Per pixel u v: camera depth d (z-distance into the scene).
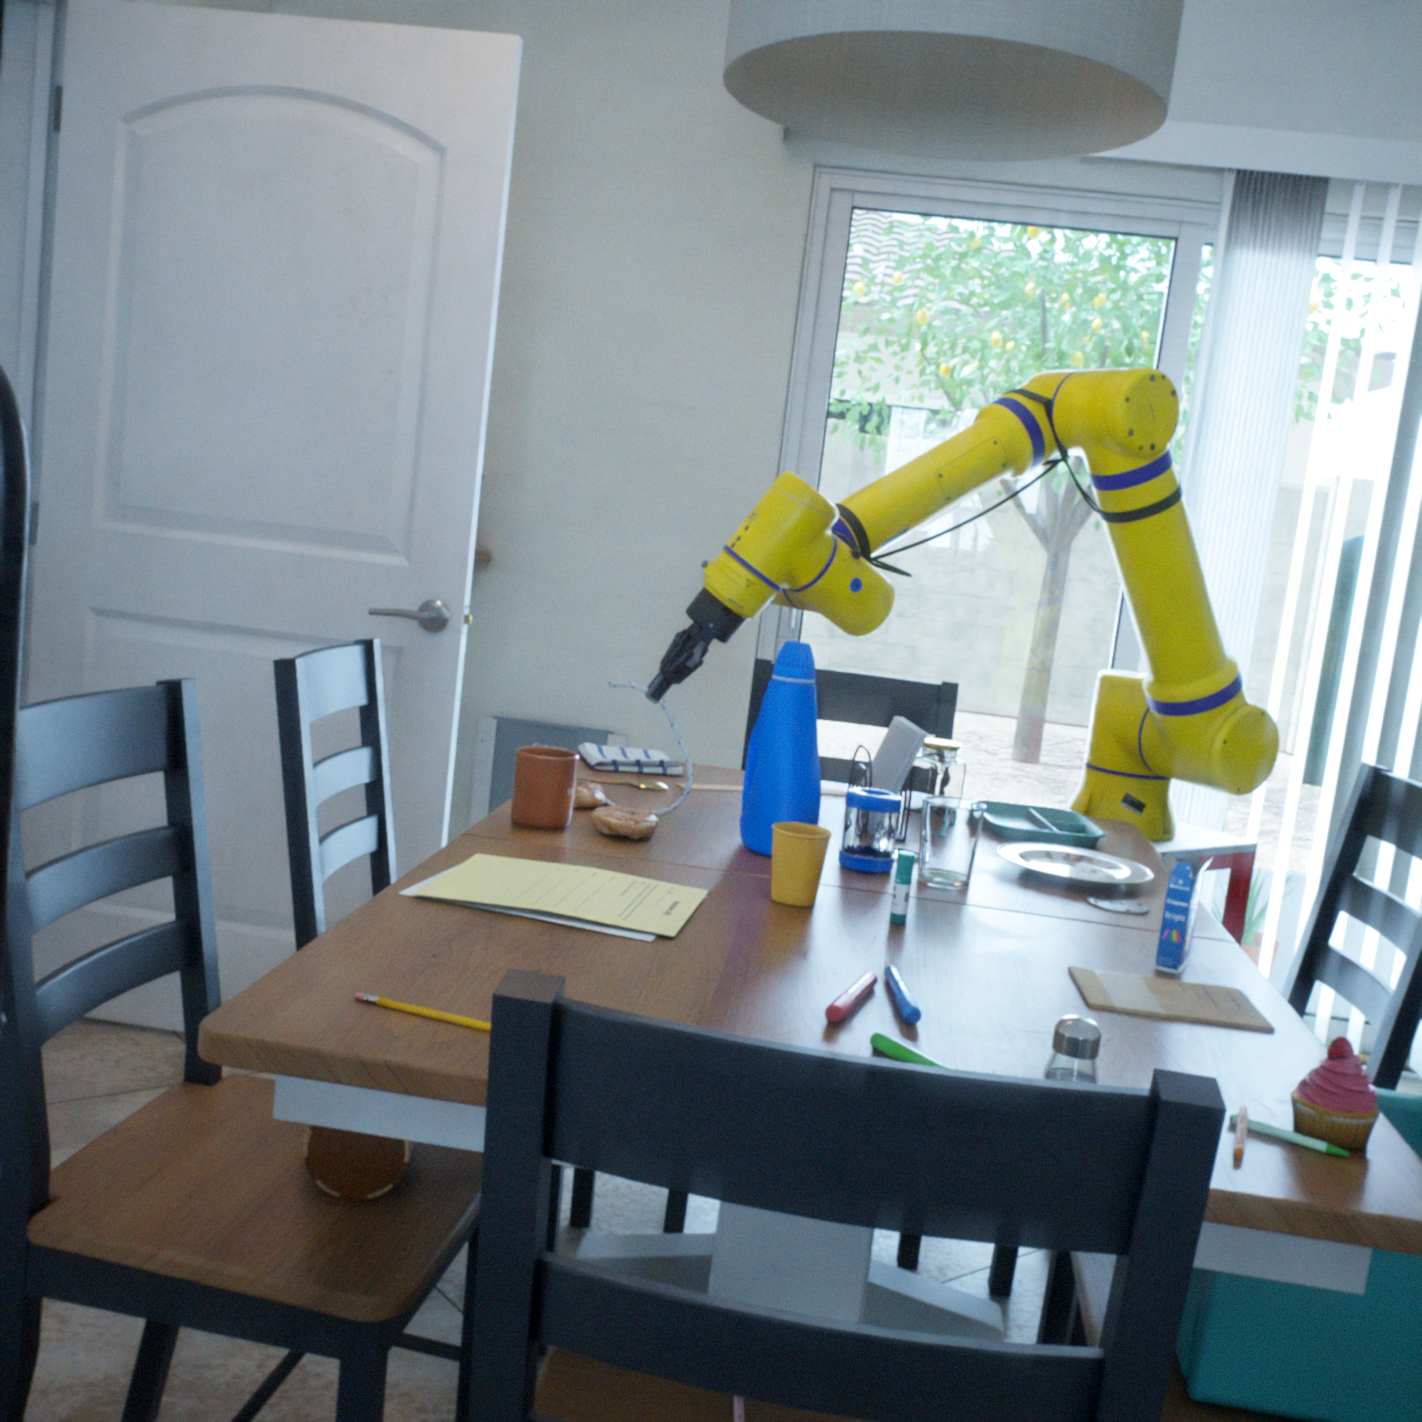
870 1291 2.270
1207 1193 0.775
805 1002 1.380
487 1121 0.827
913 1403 0.825
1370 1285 1.301
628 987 1.364
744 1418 1.246
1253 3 3.518
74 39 2.896
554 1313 0.860
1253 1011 1.502
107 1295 1.440
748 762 2.016
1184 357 3.646
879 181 3.669
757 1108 0.788
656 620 3.846
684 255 3.732
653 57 3.685
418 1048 1.160
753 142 3.682
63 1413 1.873
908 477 2.327
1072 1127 0.774
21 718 1.469
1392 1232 1.058
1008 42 1.775
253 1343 2.067
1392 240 3.432
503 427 3.833
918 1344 0.816
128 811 3.071
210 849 3.061
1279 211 3.466
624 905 1.615
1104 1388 0.815
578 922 1.545
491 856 1.773
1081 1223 0.792
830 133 1.935
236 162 2.892
